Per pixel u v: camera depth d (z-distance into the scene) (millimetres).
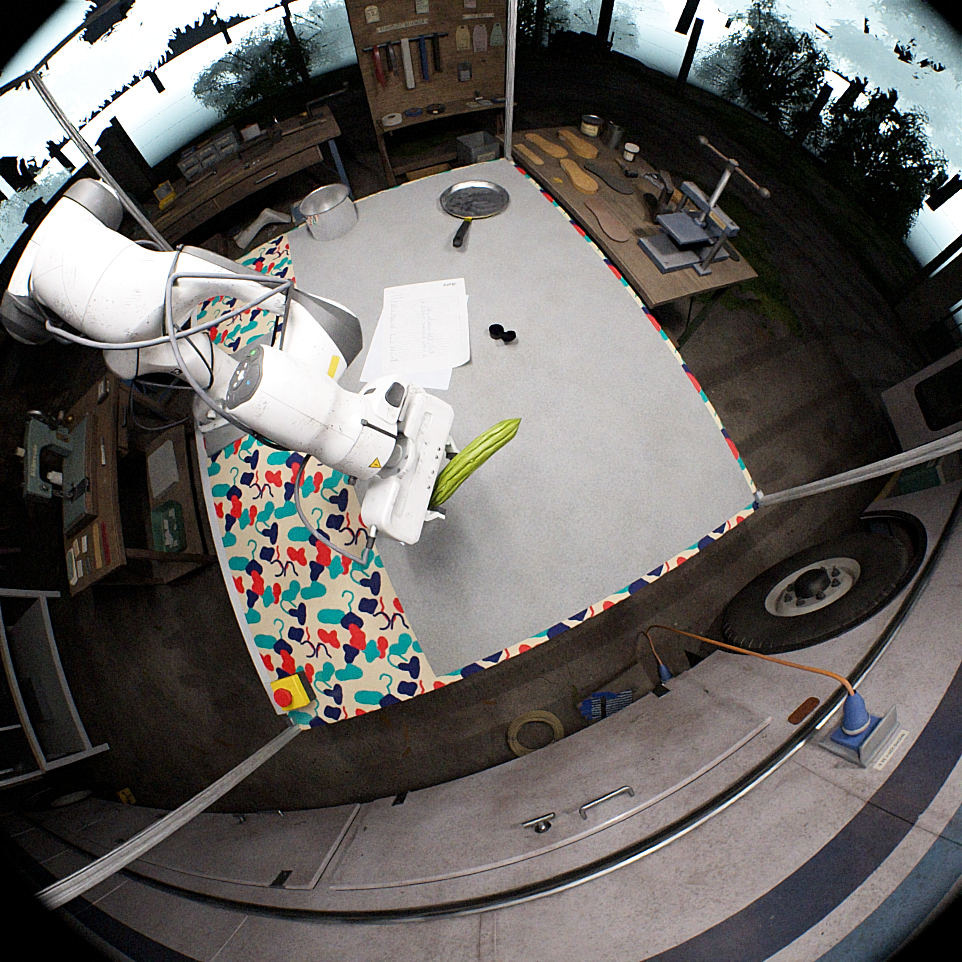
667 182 893
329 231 884
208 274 249
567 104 2611
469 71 1376
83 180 139
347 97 2776
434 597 681
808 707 507
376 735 1306
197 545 1306
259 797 1152
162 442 1428
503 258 890
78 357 1850
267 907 307
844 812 213
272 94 3032
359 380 795
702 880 263
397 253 897
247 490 731
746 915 150
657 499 732
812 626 811
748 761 486
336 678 634
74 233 134
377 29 931
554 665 1405
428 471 465
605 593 684
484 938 270
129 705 1204
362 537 711
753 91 2767
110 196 180
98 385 898
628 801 545
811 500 1587
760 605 1195
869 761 259
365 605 676
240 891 352
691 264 966
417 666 647
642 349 823
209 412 708
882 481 1617
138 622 1361
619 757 725
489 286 864
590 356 814
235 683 1329
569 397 787
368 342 821
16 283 117
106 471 838
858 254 2247
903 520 916
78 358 1846
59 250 126
